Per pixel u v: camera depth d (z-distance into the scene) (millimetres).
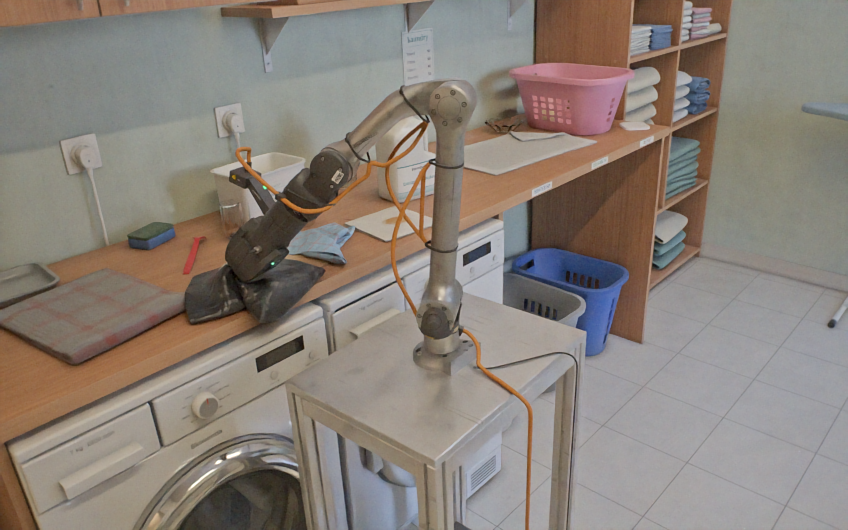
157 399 1165
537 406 2461
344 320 1446
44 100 1470
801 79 2982
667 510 1974
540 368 1185
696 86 3061
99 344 1155
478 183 1934
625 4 2407
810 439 2221
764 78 3085
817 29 2875
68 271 1494
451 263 1141
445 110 1013
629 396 2489
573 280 2942
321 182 1106
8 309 1291
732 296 3152
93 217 1613
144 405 1151
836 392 2445
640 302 2747
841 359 2636
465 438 1034
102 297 1328
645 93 2738
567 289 2601
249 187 1243
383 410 1096
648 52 2625
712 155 3339
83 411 1098
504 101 2677
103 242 1646
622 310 2819
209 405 1218
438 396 1124
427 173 1822
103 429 1101
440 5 2285
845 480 2042
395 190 1788
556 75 2601
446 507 1042
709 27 3027
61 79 1484
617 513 1974
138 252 1577
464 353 1190
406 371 1196
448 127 1026
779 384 2508
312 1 1654
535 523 1955
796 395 2442
